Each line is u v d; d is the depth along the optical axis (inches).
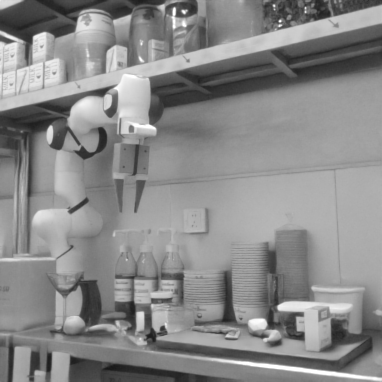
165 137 71.55
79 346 48.91
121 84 53.77
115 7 77.41
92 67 66.03
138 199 54.96
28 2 75.40
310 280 58.35
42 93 67.43
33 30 83.58
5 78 73.36
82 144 68.55
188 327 57.03
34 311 58.33
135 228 72.42
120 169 52.88
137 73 59.12
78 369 75.41
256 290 56.22
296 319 44.68
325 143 59.31
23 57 73.96
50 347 50.90
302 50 55.19
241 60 57.91
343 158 58.03
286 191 60.95
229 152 65.91
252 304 56.04
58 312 67.67
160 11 69.52
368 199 55.83
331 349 40.19
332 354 38.39
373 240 55.13
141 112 53.16
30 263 58.20
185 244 67.71
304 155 60.51
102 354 47.33
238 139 65.40
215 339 45.18
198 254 66.51
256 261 56.55
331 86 59.60
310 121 60.54
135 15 68.89
